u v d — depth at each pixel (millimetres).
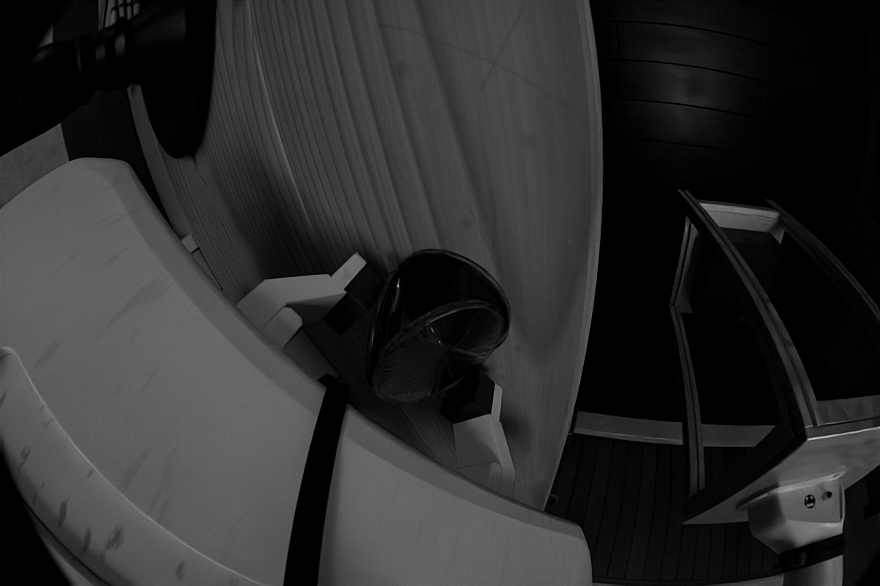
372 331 72
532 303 90
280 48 62
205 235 178
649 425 1410
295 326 56
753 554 533
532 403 124
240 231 142
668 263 897
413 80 60
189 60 72
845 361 348
